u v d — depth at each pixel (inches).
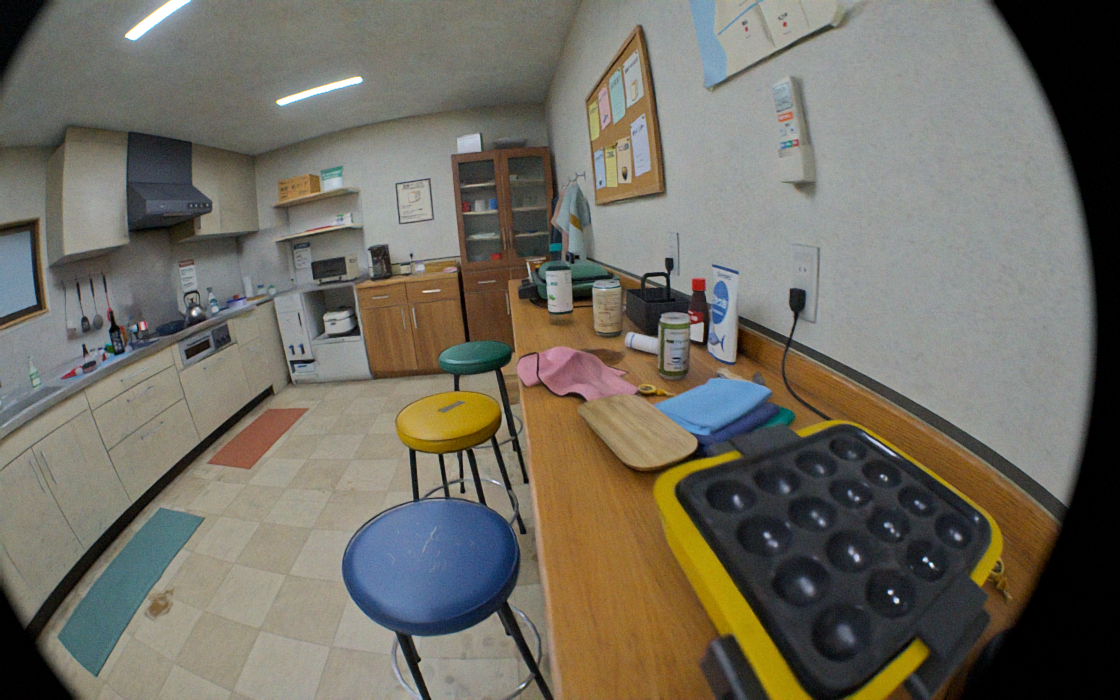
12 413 23.92
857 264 15.06
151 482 55.14
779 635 4.85
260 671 26.87
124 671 14.81
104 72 27.42
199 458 76.04
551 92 103.98
